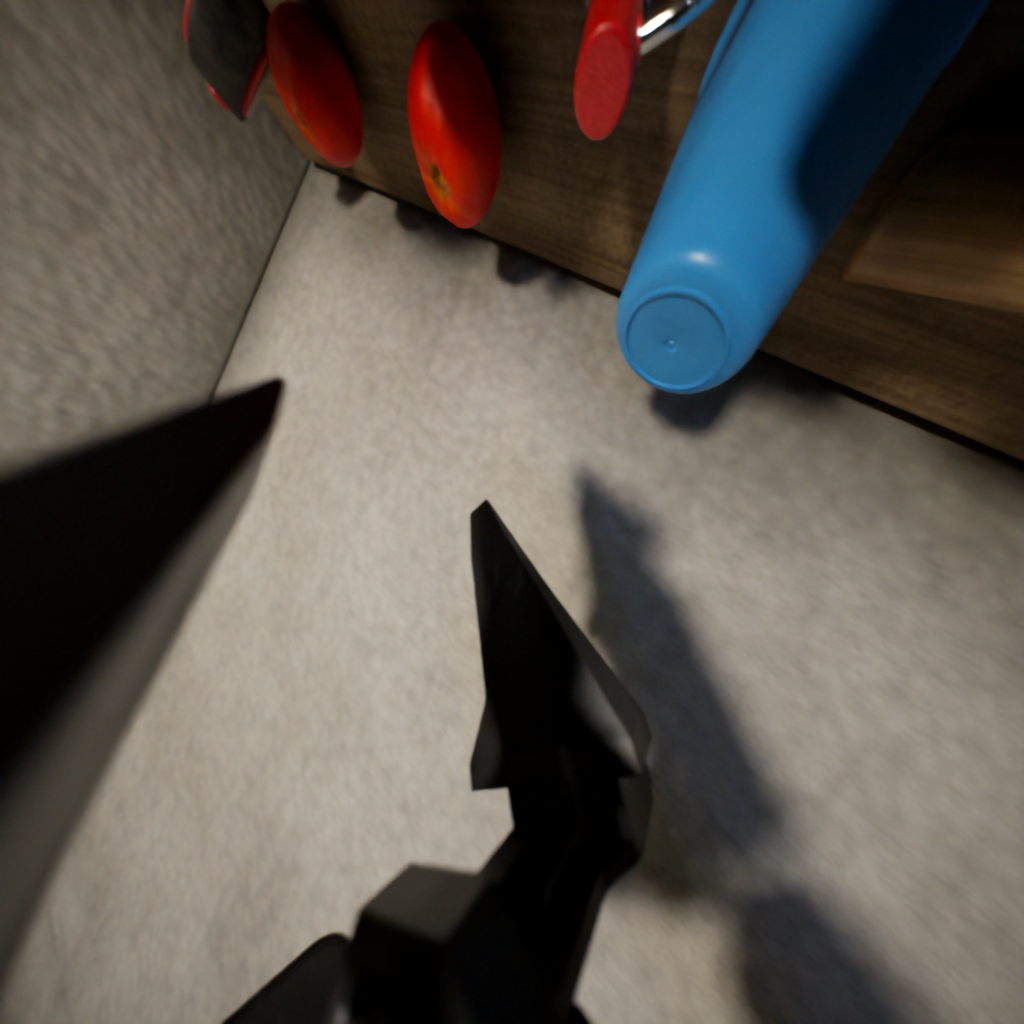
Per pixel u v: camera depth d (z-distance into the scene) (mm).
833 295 125
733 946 152
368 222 308
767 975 146
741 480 172
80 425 292
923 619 141
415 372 265
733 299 66
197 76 265
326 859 240
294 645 278
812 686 152
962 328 108
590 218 169
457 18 135
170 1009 281
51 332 257
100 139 239
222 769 292
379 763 233
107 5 220
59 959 351
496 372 236
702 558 175
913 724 139
